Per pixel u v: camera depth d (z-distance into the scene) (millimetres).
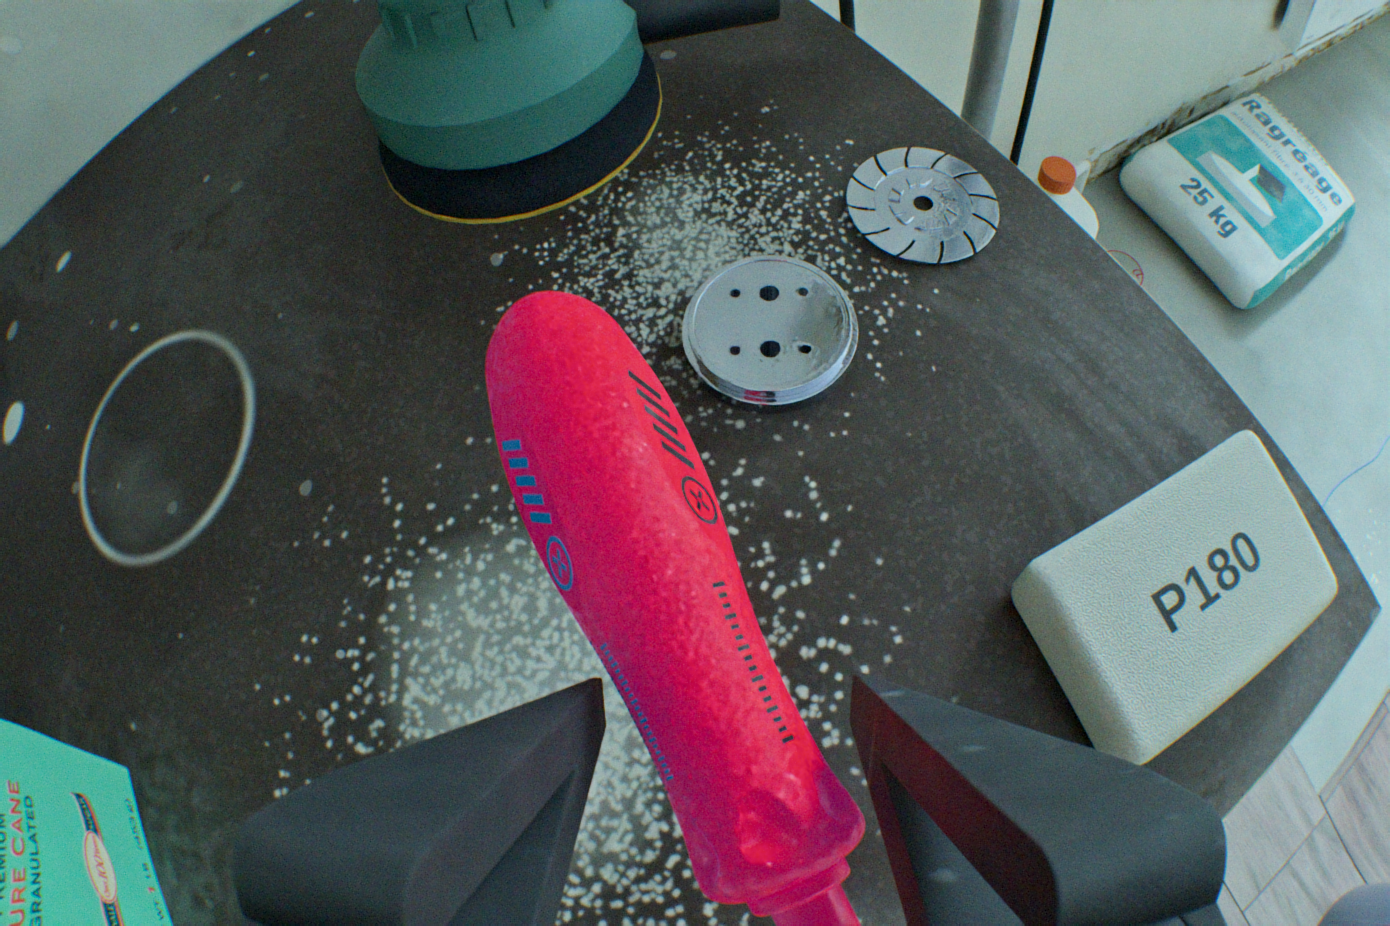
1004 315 293
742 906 218
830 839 117
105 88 367
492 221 324
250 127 371
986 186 314
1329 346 1191
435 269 317
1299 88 1488
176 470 288
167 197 357
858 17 740
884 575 257
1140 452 268
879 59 353
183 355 312
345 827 72
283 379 301
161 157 374
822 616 253
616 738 240
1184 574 223
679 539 131
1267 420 1143
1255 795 901
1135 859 64
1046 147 1159
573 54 284
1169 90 1240
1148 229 1304
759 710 125
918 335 291
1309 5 1107
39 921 148
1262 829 876
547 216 324
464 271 315
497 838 88
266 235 335
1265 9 1191
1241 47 1267
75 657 256
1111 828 68
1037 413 276
